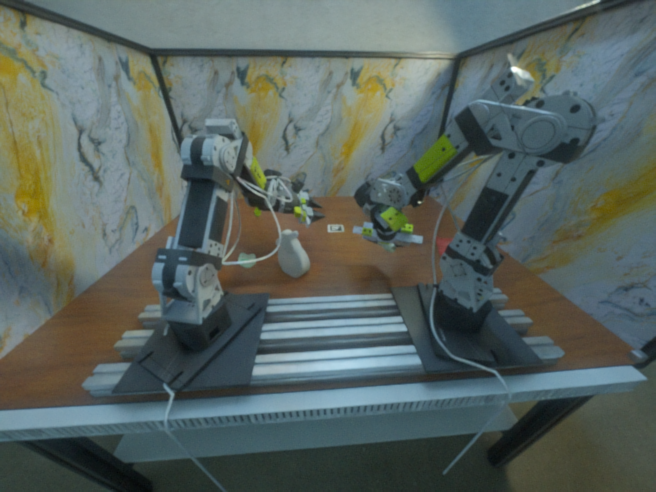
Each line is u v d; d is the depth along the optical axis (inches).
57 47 23.42
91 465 23.23
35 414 15.14
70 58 24.71
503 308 23.31
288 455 34.83
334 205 48.19
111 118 29.73
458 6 38.08
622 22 19.17
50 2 34.42
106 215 28.60
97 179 27.54
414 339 18.07
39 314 21.22
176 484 31.98
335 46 39.81
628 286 19.57
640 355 17.99
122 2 35.05
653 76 17.55
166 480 32.32
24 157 20.48
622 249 19.88
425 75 41.93
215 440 28.96
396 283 26.67
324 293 25.21
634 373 17.58
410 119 45.69
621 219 19.88
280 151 47.20
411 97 43.66
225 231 37.93
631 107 18.91
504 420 30.83
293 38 38.85
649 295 18.30
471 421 30.76
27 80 20.82
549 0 38.37
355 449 35.47
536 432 26.30
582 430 37.39
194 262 14.76
